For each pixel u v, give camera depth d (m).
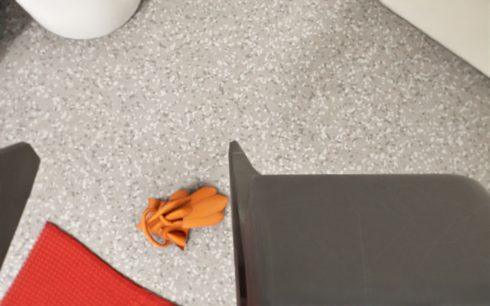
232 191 0.091
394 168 0.341
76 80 0.333
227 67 0.342
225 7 0.348
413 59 0.353
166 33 0.342
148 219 0.312
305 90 0.344
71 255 0.316
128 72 0.336
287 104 0.341
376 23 0.354
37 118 0.328
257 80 0.342
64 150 0.326
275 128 0.339
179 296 0.319
